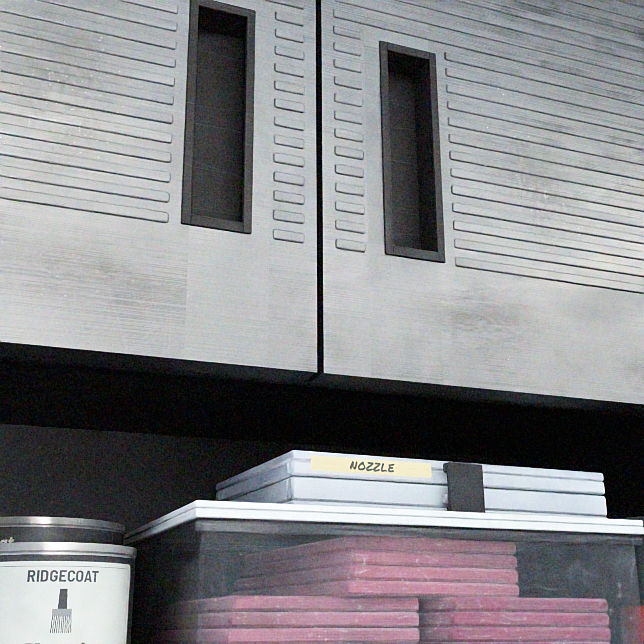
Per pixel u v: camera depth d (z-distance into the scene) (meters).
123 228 0.528
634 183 0.684
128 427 0.780
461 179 0.627
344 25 0.627
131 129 0.545
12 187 0.511
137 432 0.800
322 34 0.618
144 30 0.569
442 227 0.608
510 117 0.656
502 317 0.607
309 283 0.562
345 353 0.557
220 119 0.595
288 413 0.734
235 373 0.548
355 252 0.580
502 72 0.666
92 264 0.515
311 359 0.548
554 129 0.668
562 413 0.739
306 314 0.555
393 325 0.575
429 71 0.642
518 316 0.612
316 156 0.601
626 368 0.633
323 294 0.563
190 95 0.566
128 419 0.751
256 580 0.676
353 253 0.579
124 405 0.704
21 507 0.752
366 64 0.624
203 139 0.587
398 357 0.570
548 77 0.680
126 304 0.516
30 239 0.506
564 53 0.693
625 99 0.703
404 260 0.591
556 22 0.699
